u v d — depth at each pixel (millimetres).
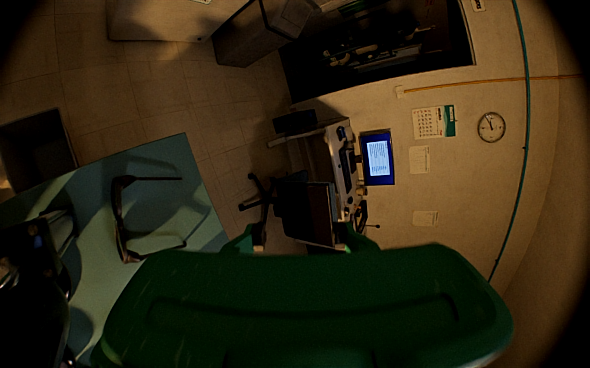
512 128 955
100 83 683
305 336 57
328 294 73
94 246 205
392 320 58
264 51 1322
